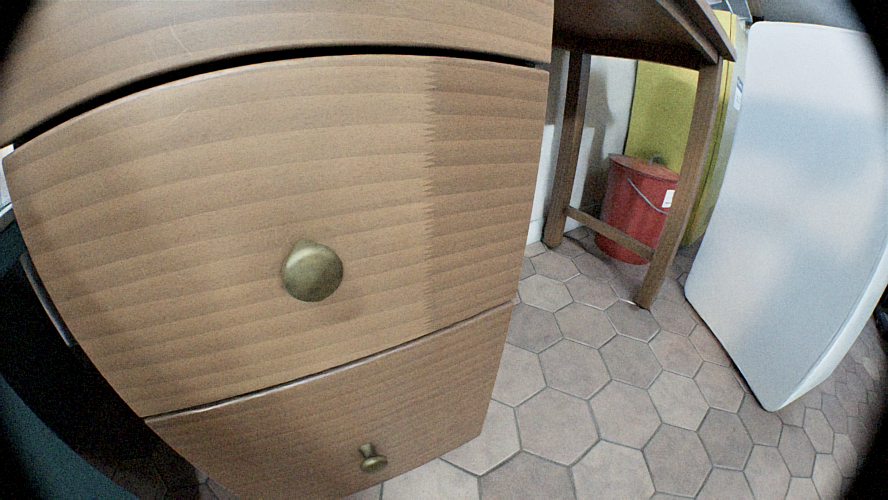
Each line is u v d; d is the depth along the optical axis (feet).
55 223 0.251
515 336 2.301
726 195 2.024
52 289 0.270
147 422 0.491
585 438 1.511
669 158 3.238
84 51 0.186
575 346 2.189
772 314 1.431
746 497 0.826
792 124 1.153
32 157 0.180
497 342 1.098
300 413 0.757
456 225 0.738
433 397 1.059
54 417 0.740
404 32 0.468
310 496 1.023
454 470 1.391
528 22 0.571
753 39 1.293
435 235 0.719
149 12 0.231
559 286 2.863
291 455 0.825
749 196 1.735
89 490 0.272
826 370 0.983
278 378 0.665
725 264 2.043
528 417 1.680
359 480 1.138
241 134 0.414
